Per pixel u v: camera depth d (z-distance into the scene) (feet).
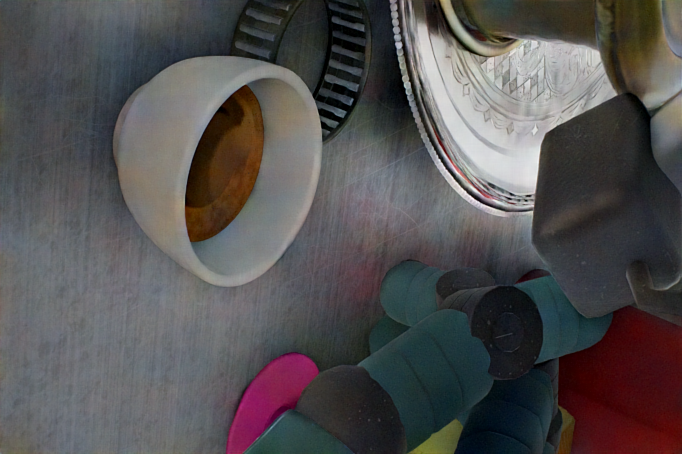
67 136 1.131
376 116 1.533
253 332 1.453
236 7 1.268
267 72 1.100
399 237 1.660
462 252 1.817
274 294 1.466
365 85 1.381
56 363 1.203
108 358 1.262
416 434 0.715
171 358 1.344
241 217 1.221
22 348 1.160
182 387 1.374
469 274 0.904
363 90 1.381
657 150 0.562
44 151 1.114
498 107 1.624
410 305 0.906
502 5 1.402
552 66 1.719
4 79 1.053
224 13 1.256
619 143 0.550
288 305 1.495
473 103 1.568
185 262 1.097
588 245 0.539
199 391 1.401
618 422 1.811
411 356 0.719
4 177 1.084
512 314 0.743
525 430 0.758
